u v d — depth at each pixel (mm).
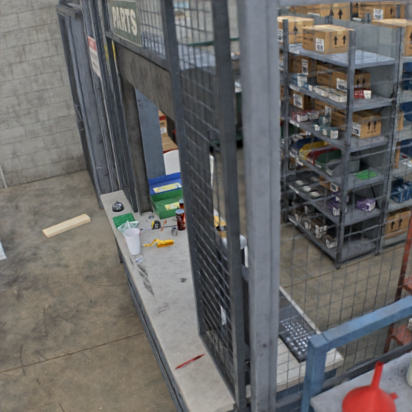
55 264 4319
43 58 5502
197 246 1643
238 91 5904
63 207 5371
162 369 2800
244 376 1504
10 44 5279
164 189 3220
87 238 4700
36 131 5869
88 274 4137
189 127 1380
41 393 2933
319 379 1280
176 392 2424
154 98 1868
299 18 4045
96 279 4061
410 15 5222
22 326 3555
